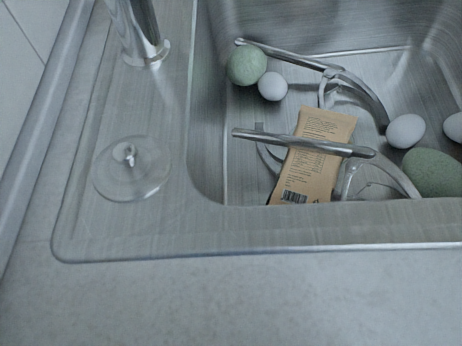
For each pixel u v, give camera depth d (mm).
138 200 304
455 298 246
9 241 291
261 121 568
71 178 324
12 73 325
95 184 314
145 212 300
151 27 372
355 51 627
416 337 236
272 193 455
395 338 236
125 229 293
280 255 272
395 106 558
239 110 585
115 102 373
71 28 415
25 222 309
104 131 353
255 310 253
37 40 366
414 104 556
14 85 327
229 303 257
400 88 576
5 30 321
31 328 262
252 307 254
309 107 532
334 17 584
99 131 353
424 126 494
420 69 593
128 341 251
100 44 430
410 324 240
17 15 339
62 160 341
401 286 252
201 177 385
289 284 260
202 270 271
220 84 592
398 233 268
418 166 440
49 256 290
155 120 354
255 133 475
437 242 263
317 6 570
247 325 248
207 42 508
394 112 552
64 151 347
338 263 265
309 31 601
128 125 354
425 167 434
